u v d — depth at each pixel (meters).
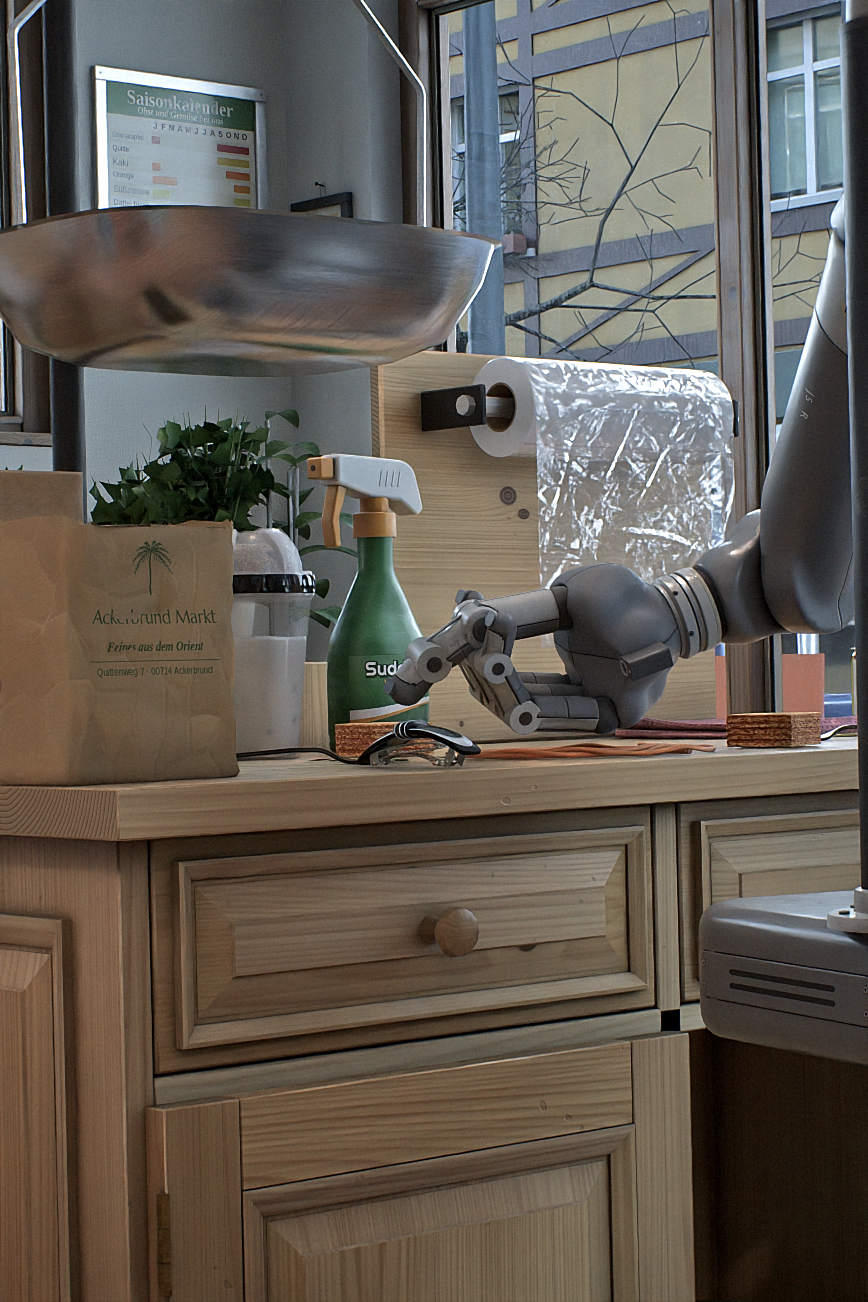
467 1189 1.801
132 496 2.417
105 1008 1.663
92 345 1.819
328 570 5.372
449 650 1.930
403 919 1.781
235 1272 1.673
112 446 5.176
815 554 1.958
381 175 5.280
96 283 1.759
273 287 1.772
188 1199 1.652
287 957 1.721
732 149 4.673
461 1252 1.788
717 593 1.973
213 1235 1.664
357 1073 1.764
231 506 2.273
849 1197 2.388
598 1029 1.900
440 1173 1.781
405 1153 1.761
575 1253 1.852
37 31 5.175
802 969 1.595
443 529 2.312
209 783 1.663
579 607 1.935
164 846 1.672
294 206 5.406
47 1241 1.708
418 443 2.296
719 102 4.694
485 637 1.914
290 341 1.813
